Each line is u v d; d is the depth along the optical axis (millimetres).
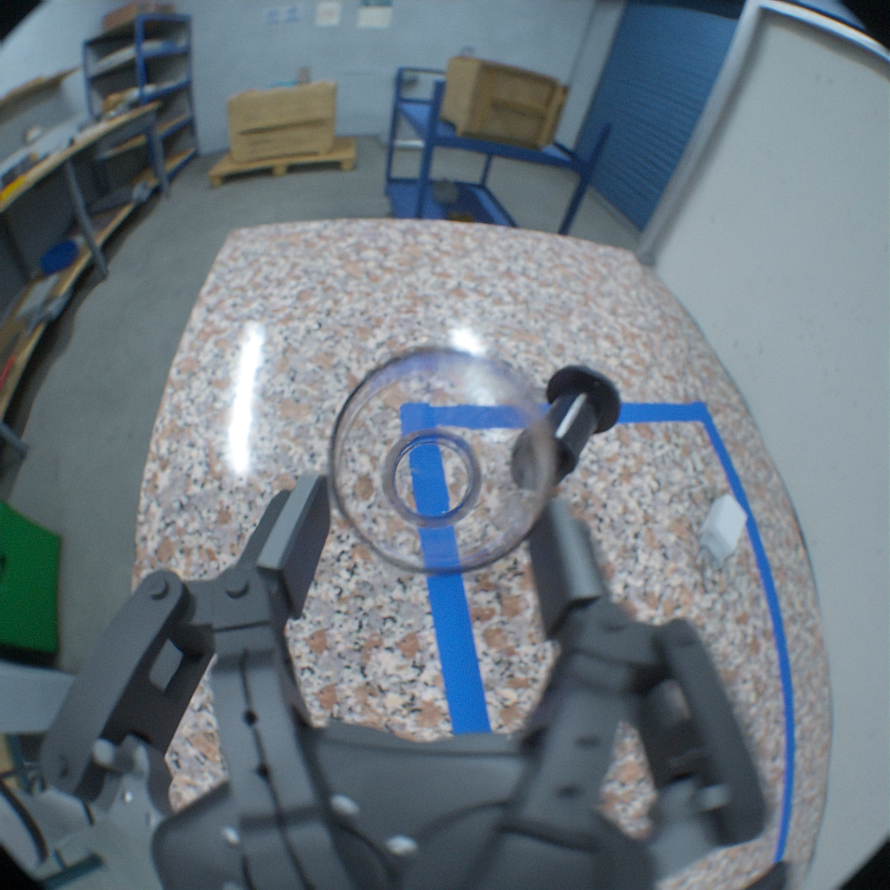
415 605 233
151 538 216
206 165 2324
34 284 1050
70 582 691
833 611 239
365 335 347
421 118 1065
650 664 61
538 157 909
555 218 2290
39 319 901
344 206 1916
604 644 61
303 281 379
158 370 1134
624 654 59
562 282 459
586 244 548
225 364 305
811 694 203
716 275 430
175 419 269
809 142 170
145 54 844
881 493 195
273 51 1776
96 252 1209
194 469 251
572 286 459
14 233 789
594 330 414
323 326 346
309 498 91
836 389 257
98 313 1238
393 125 1396
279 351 322
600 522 285
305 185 2065
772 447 368
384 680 204
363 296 377
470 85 759
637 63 1592
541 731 54
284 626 75
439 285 406
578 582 76
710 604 258
